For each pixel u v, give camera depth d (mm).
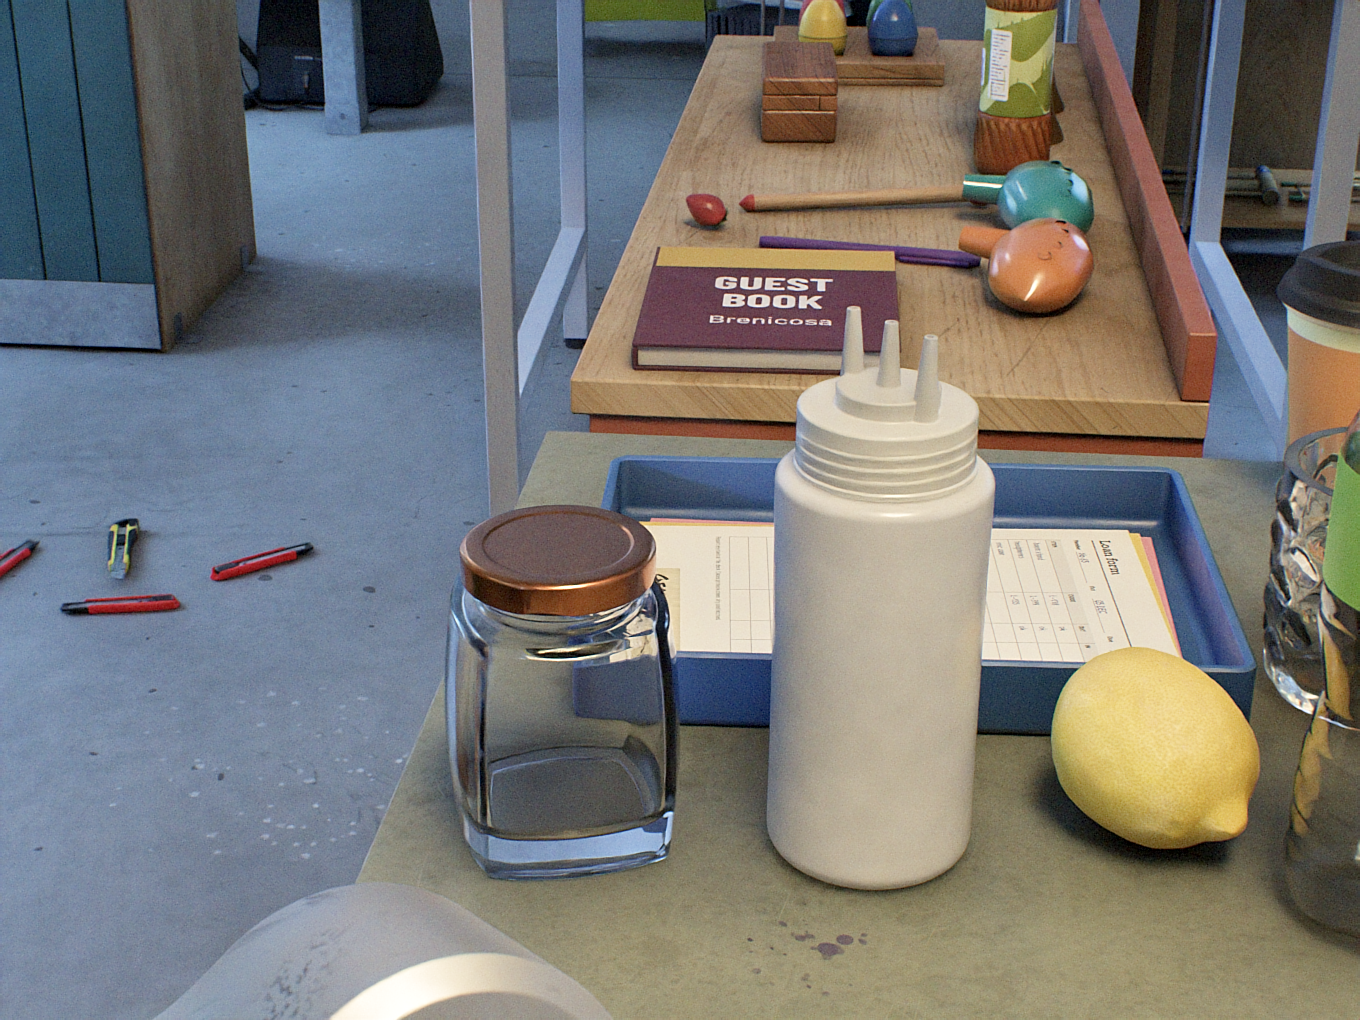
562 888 677
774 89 1637
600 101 5340
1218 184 3499
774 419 1193
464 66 5697
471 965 279
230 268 4046
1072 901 670
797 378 1196
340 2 4936
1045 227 1298
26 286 3672
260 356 3694
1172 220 1330
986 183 1434
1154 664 685
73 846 2315
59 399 3514
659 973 637
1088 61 1840
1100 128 1693
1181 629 827
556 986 285
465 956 279
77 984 2095
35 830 2344
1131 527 911
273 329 3819
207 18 3844
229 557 2968
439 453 3301
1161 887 677
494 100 2695
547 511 690
